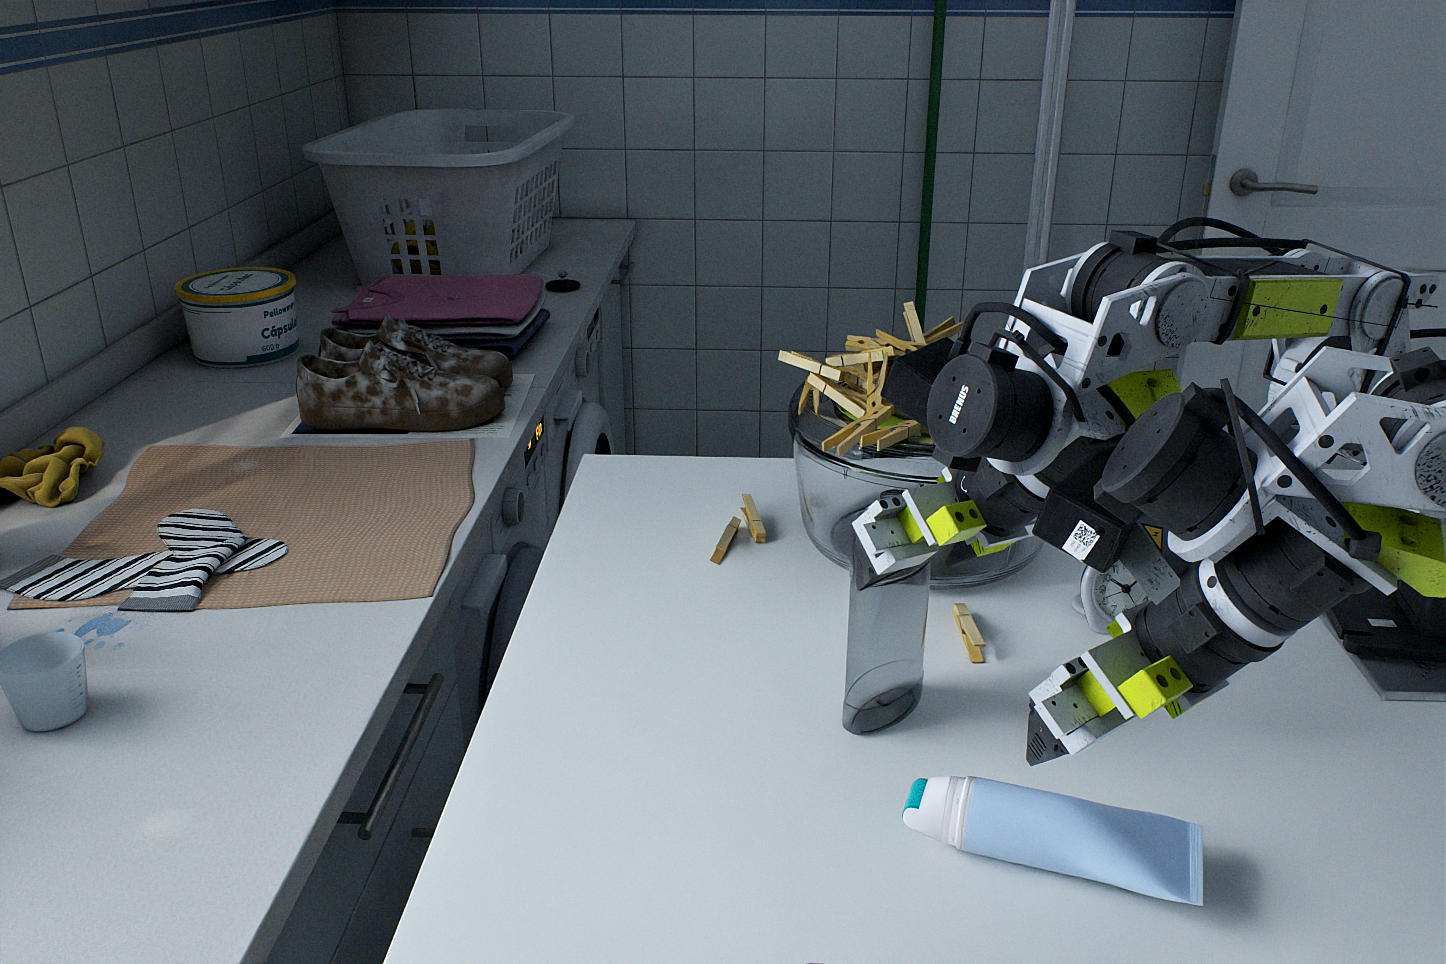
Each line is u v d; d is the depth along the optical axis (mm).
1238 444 592
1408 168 2418
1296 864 822
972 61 2557
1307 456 575
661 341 2839
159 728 989
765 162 2661
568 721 968
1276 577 617
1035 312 760
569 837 844
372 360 1550
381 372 1549
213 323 1762
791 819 862
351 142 2235
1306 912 782
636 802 878
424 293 1940
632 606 1132
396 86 2631
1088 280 763
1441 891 799
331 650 1096
